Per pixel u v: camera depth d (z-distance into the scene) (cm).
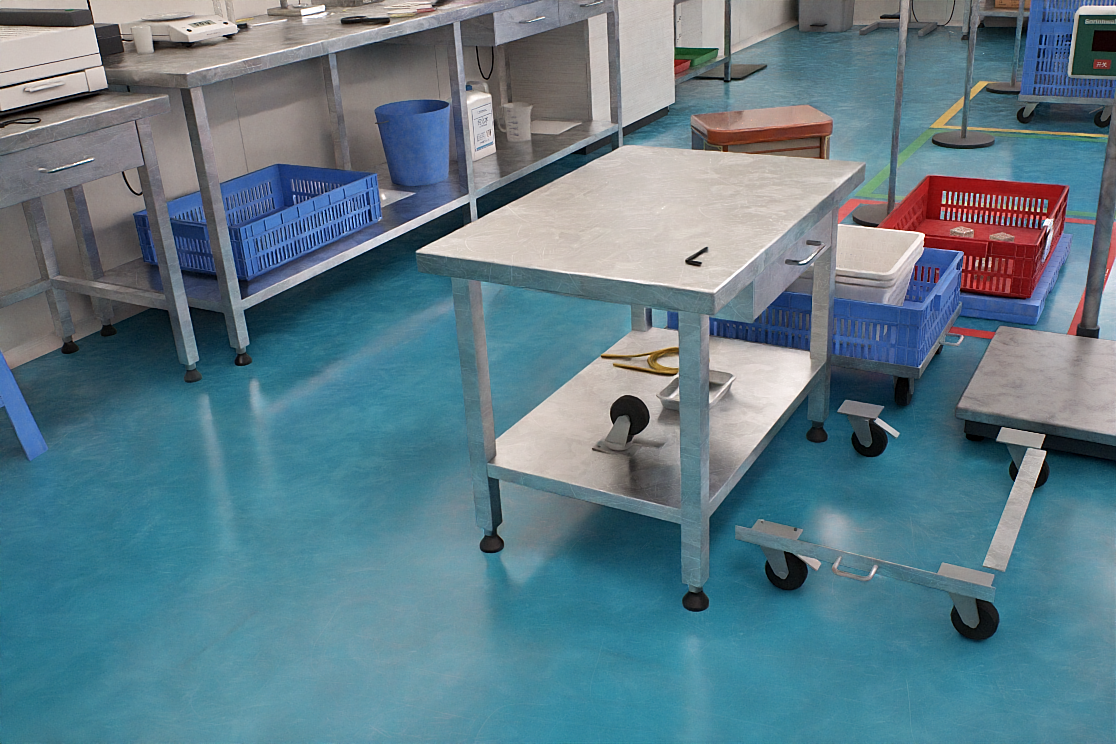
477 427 205.2
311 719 176.5
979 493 226.0
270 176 373.5
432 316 332.8
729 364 241.7
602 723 172.0
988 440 245.6
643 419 204.1
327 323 332.4
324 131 415.1
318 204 335.6
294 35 320.4
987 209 356.6
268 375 300.0
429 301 344.5
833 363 259.5
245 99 378.8
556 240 191.4
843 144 495.0
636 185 220.6
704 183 219.1
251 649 193.4
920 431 251.0
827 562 207.2
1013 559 204.8
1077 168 438.7
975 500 223.7
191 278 321.4
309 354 311.6
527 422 222.1
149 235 328.5
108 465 258.3
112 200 339.0
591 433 216.3
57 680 188.8
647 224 196.8
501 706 176.7
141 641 197.2
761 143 426.7
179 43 318.7
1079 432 230.1
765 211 199.9
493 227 200.4
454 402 278.3
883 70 649.8
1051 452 239.3
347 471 249.2
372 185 355.4
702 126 433.2
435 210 372.6
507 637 192.4
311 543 223.1
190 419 278.0
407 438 262.1
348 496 239.2
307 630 197.4
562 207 209.5
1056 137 484.8
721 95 610.0
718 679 179.6
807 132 425.8
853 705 172.4
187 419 278.1
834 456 243.0
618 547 215.6
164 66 279.6
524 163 422.6
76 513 239.1
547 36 490.5
